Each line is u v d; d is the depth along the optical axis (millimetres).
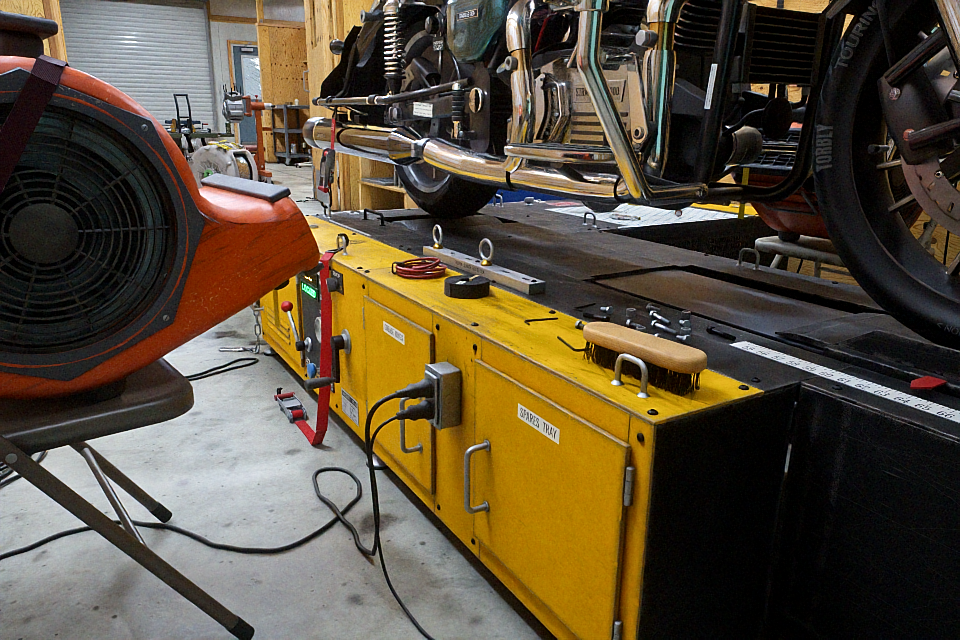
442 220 2276
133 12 12637
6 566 1269
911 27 998
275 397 1956
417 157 1886
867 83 1045
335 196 5886
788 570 984
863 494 871
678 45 1341
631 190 1084
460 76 1947
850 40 1035
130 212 1025
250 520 1422
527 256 1730
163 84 13139
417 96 1838
